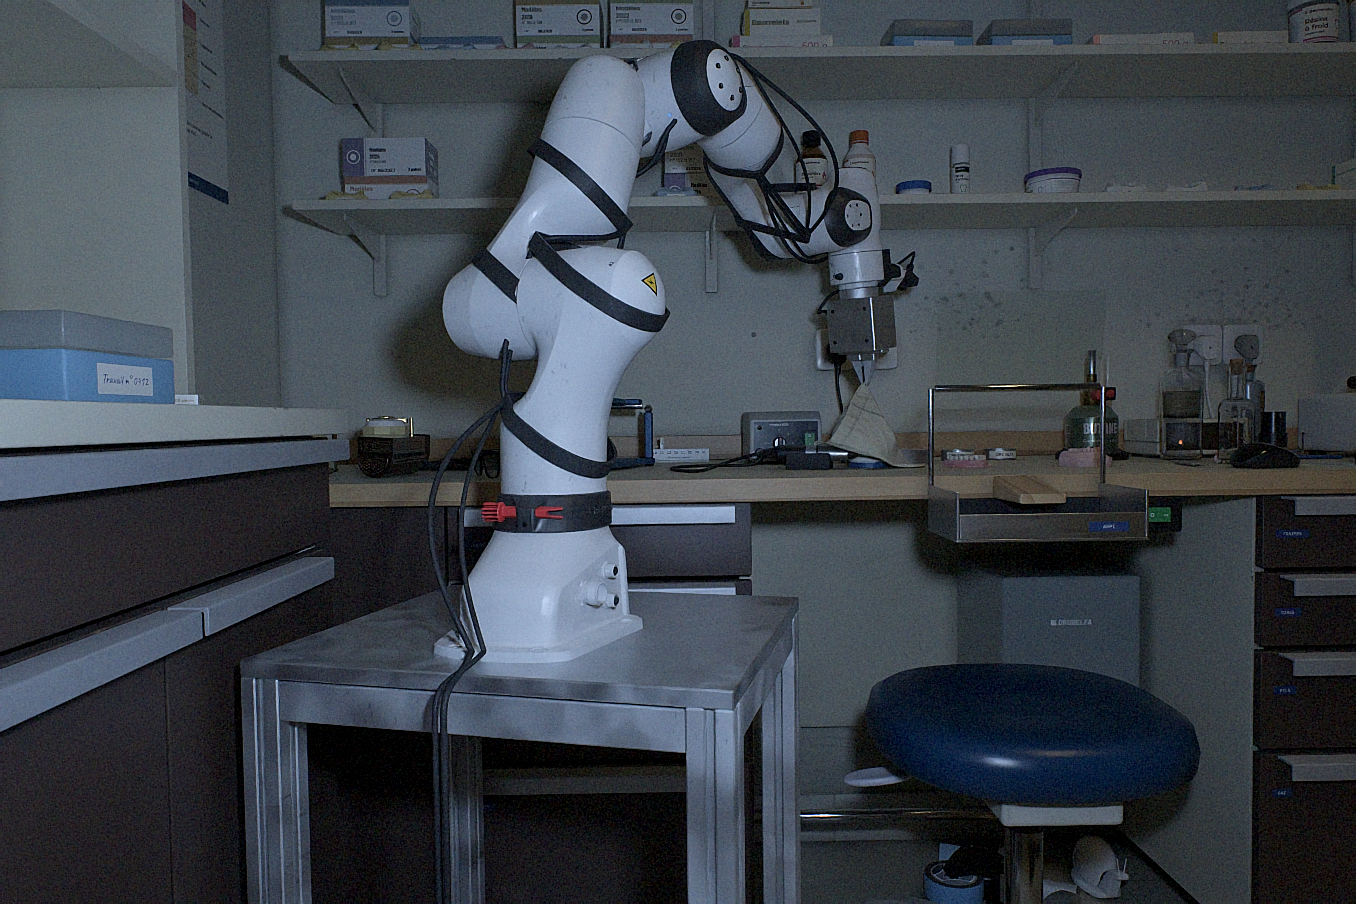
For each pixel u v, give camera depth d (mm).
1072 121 1868
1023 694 1297
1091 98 1867
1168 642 1547
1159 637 1576
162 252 1090
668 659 819
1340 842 1316
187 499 793
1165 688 1559
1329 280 1887
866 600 1870
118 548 694
